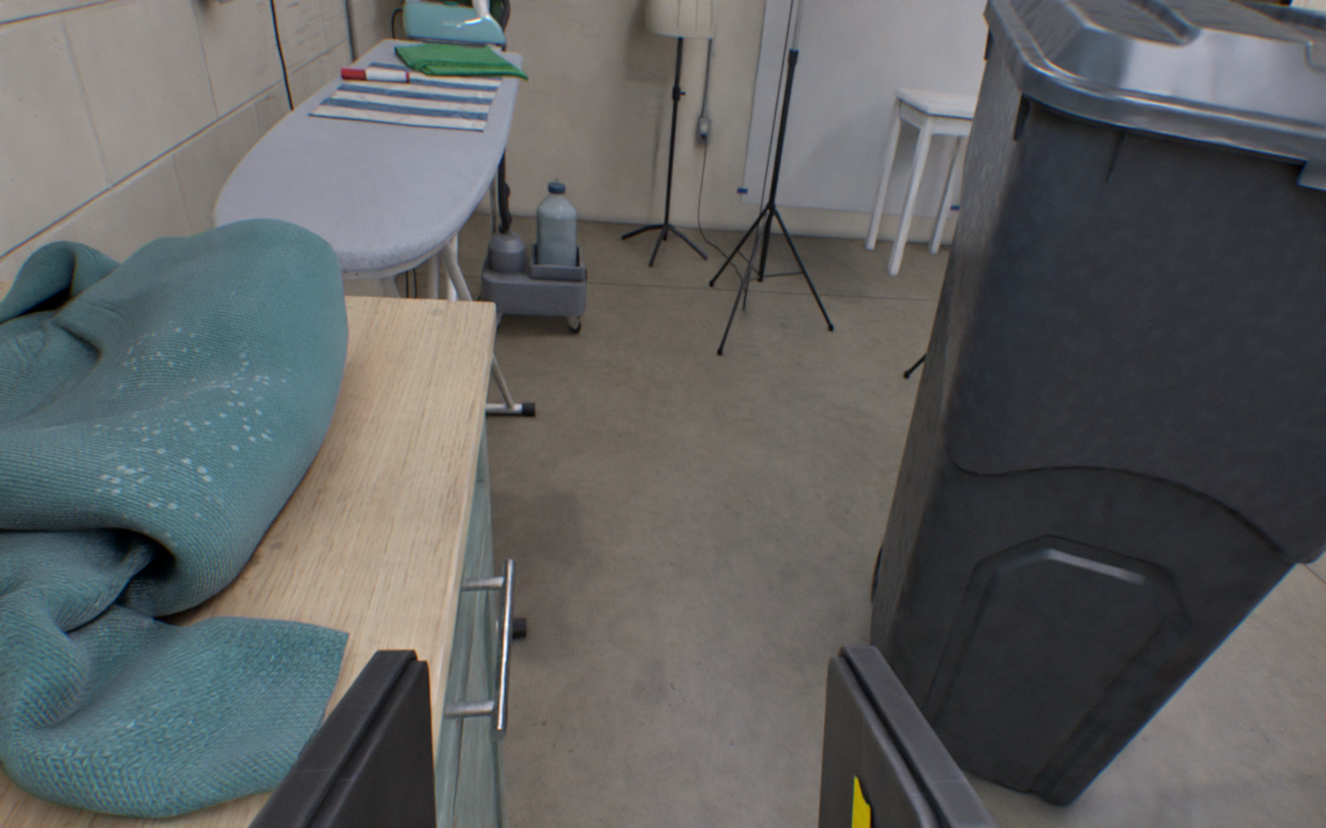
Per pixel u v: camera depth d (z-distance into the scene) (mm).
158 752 296
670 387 2512
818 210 3950
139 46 1127
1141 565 1056
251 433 404
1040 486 1023
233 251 503
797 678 1583
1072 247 821
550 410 2305
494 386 2378
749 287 3315
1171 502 975
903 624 1302
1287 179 724
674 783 1355
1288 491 903
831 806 104
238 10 1480
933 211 4060
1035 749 1338
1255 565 989
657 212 3808
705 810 1320
